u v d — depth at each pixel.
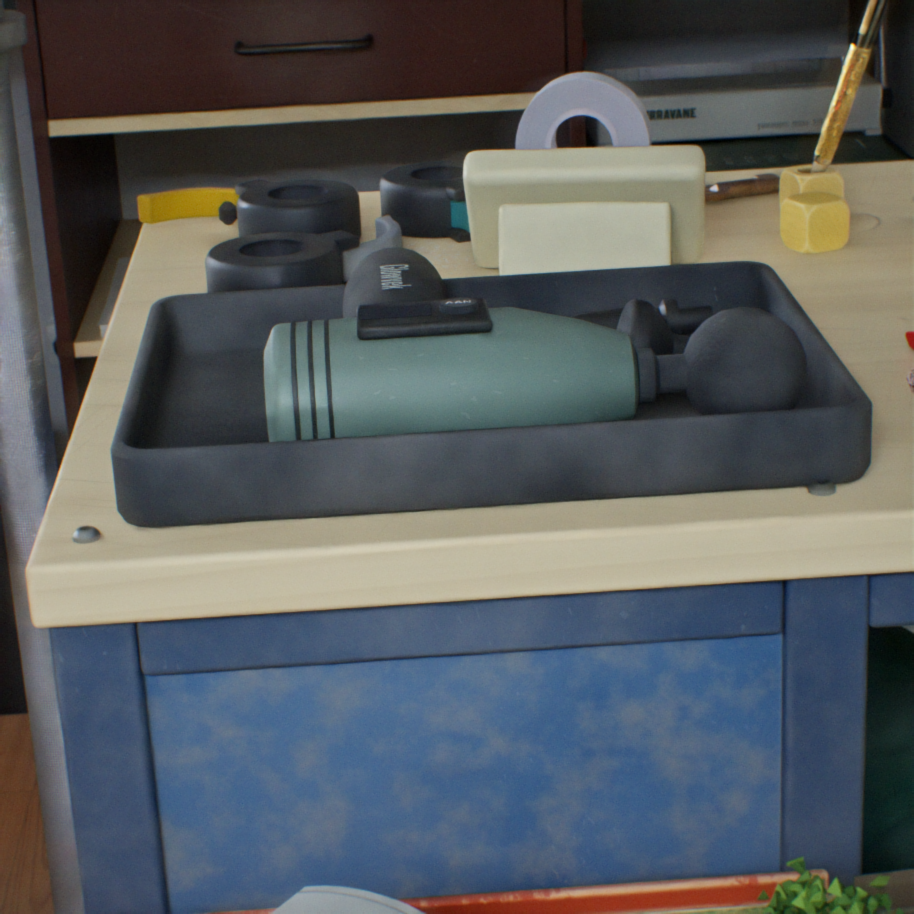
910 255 1.021
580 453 0.732
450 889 0.783
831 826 0.773
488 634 0.741
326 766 0.762
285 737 0.757
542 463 0.732
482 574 0.721
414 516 0.737
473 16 2.266
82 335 2.402
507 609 0.738
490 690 0.755
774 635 0.753
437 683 0.752
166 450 0.725
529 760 0.765
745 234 1.073
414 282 0.833
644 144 1.115
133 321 0.978
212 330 0.910
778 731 0.767
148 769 0.751
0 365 0.939
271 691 0.750
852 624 0.744
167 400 0.847
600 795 0.772
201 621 0.733
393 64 2.280
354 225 1.078
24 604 0.983
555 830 0.776
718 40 2.921
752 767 0.772
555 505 0.741
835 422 0.733
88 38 2.252
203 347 0.910
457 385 0.734
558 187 0.967
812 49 2.933
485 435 0.728
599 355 0.745
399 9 2.259
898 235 1.057
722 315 0.757
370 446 0.727
